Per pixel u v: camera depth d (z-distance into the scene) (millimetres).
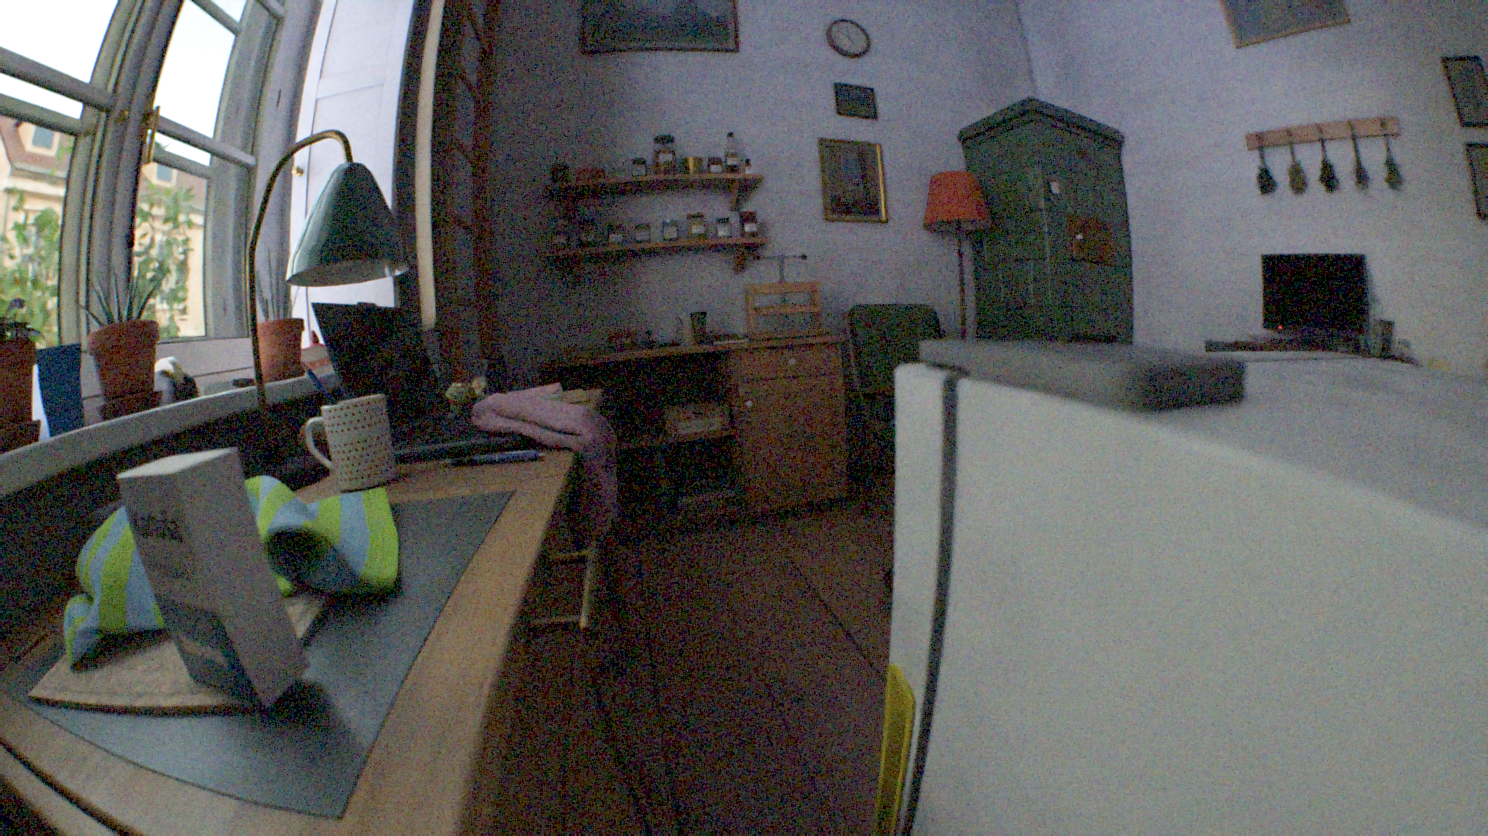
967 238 2662
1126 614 79
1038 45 2448
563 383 2187
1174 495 68
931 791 171
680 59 2041
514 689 178
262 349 584
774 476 2143
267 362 595
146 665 93
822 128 2311
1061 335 2182
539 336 2132
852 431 2666
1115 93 2044
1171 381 81
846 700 1070
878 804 238
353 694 136
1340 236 1061
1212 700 54
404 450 526
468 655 176
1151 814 61
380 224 415
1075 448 95
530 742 206
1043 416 106
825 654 1258
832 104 2298
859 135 2371
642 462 2360
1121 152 2156
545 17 1794
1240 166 1471
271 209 762
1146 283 2233
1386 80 535
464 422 696
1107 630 84
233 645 101
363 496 335
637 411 2310
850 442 2675
